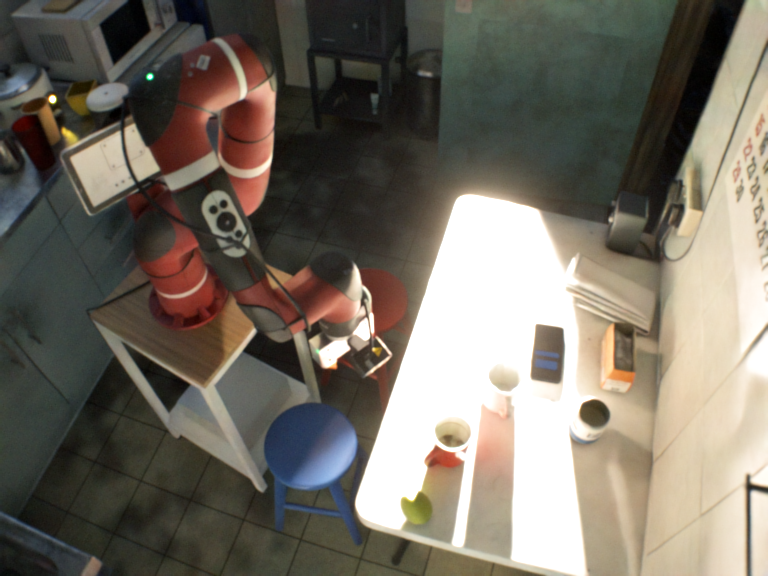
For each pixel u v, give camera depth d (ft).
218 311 4.804
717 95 4.122
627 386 4.198
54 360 6.058
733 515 2.447
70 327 6.226
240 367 6.373
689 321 3.847
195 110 2.810
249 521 6.126
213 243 3.003
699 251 3.948
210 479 6.424
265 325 3.242
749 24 3.583
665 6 6.304
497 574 5.715
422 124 9.849
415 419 4.213
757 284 2.765
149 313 4.841
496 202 5.536
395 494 3.876
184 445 6.682
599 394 4.278
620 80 7.178
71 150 3.347
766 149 2.949
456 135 8.433
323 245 8.536
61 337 6.107
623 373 4.108
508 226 5.344
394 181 9.326
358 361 3.713
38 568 3.695
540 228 5.320
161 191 3.995
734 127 3.571
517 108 7.857
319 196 9.164
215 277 4.983
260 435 6.219
